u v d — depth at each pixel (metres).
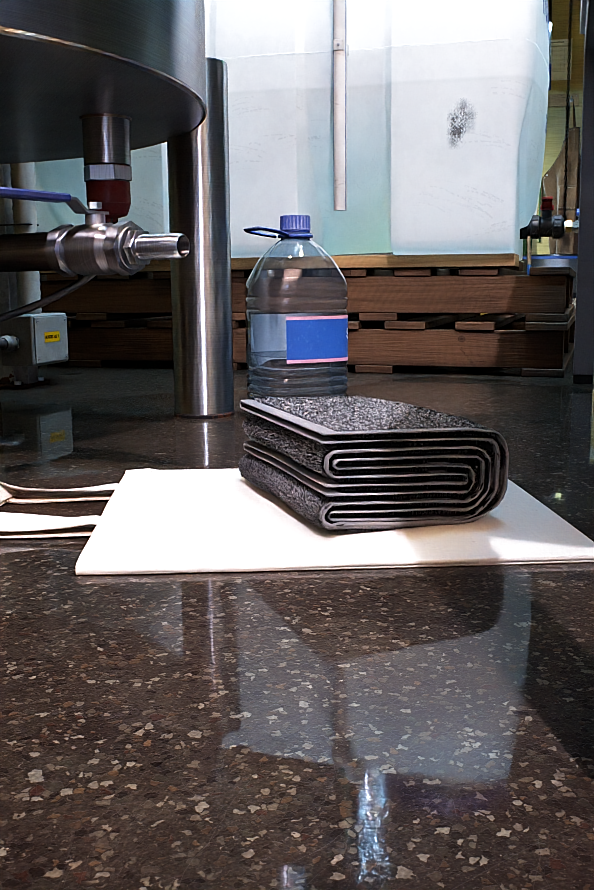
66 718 0.468
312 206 2.285
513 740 0.441
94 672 0.524
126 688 0.503
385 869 0.344
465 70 2.037
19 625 0.598
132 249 0.935
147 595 0.655
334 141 2.096
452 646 0.558
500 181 2.060
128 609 0.627
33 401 1.775
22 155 1.639
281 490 0.843
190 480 0.983
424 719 0.464
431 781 0.406
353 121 2.154
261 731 0.453
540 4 2.092
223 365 1.521
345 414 0.855
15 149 1.566
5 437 1.352
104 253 0.943
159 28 1.024
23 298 1.990
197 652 0.553
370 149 2.182
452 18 2.027
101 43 0.934
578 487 0.988
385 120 2.135
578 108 7.005
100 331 2.488
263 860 0.350
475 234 2.096
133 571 0.701
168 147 1.472
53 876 0.340
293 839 0.364
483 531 0.778
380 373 2.264
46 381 2.087
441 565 0.715
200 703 0.485
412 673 0.520
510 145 2.042
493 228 2.083
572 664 0.529
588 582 0.674
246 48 2.150
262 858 0.351
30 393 1.910
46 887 0.334
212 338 1.502
